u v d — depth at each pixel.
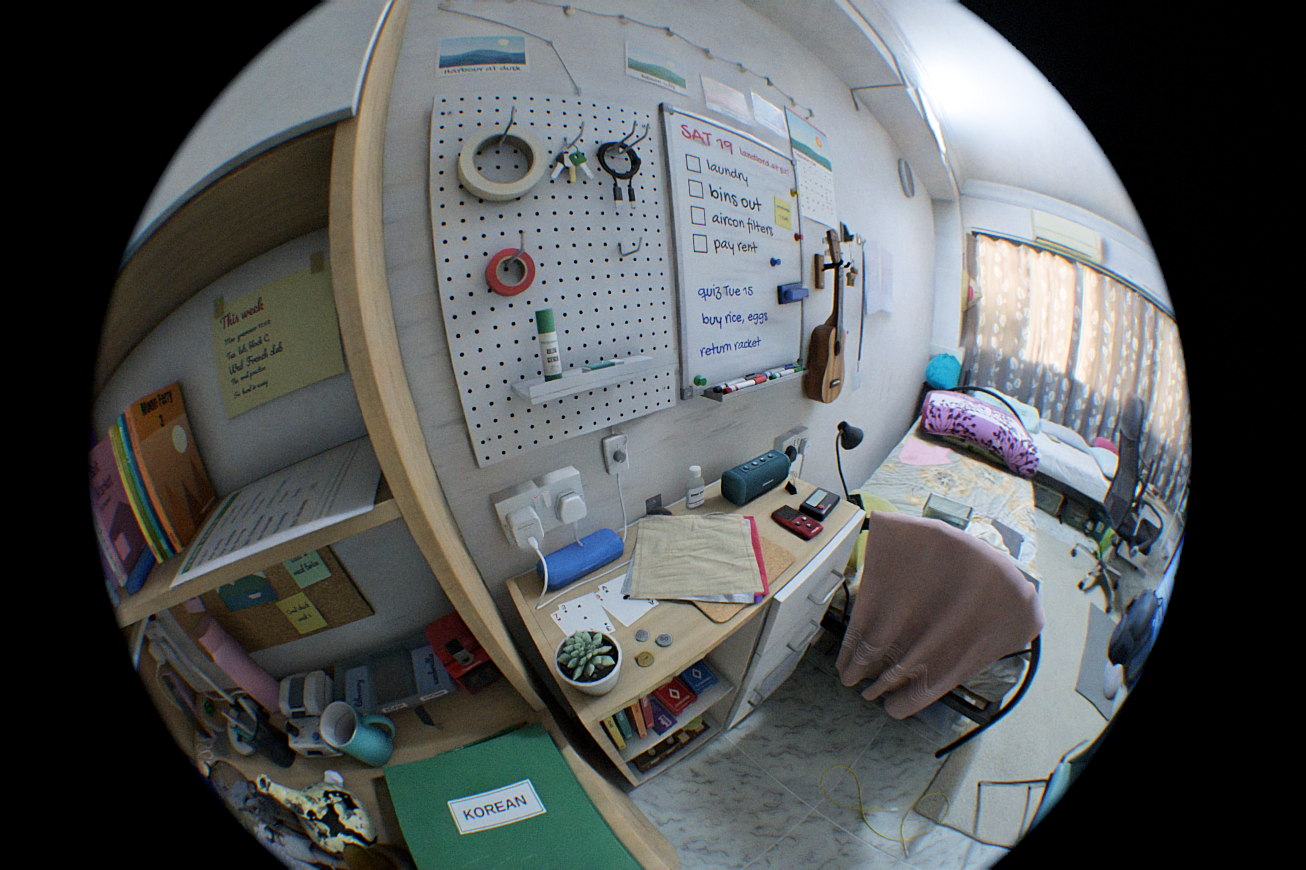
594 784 0.276
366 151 0.131
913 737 0.584
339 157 0.096
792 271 0.725
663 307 0.541
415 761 0.239
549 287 0.424
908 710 0.558
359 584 0.398
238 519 0.165
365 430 0.346
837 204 0.778
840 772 0.585
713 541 0.603
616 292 0.484
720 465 0.807
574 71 0.298
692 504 0.703
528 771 0.262
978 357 2.014
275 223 0.141
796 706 0.864
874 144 0.841
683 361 0.617
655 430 0.651
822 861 0.298
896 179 1.045
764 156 0.552
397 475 0.201
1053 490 1.168
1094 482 0.740
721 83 0.424
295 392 0.270
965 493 1.040
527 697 0.355
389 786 0.188
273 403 0.252
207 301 0.133
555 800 0.229
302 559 0.313
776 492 0.736
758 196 0.585
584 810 0.219
